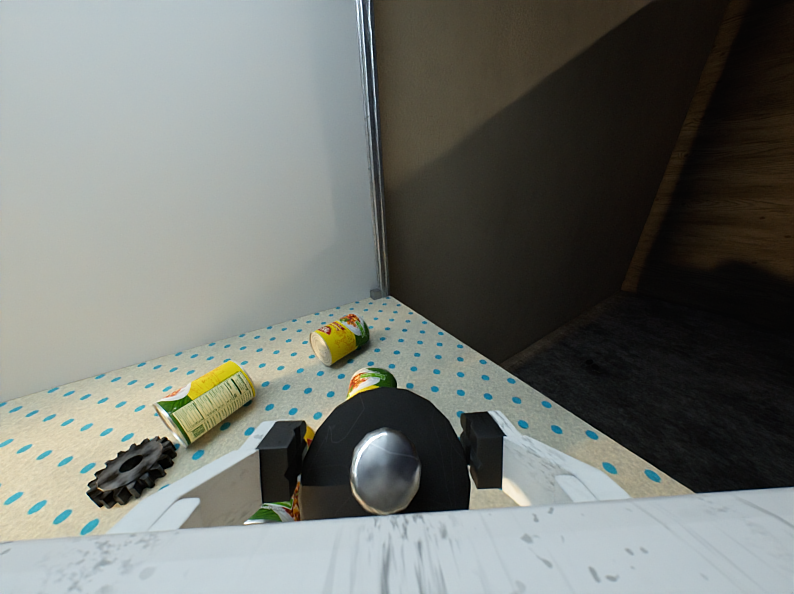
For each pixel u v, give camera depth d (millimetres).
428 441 87
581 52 1027
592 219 1624
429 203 862
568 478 58
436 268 988
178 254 498
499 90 863
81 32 356
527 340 1706
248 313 607
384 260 740
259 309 618
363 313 689
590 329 1918
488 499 274
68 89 366
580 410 1254
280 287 627
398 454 68
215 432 365
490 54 795
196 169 470
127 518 50
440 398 406
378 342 558
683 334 1810
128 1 368
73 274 430
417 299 988
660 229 2197
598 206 1608
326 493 77
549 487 65
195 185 477
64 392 453
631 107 1409
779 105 1597
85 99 377
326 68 525
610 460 307
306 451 90
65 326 446
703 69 1800
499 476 77
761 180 1720
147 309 501
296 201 581
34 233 393
